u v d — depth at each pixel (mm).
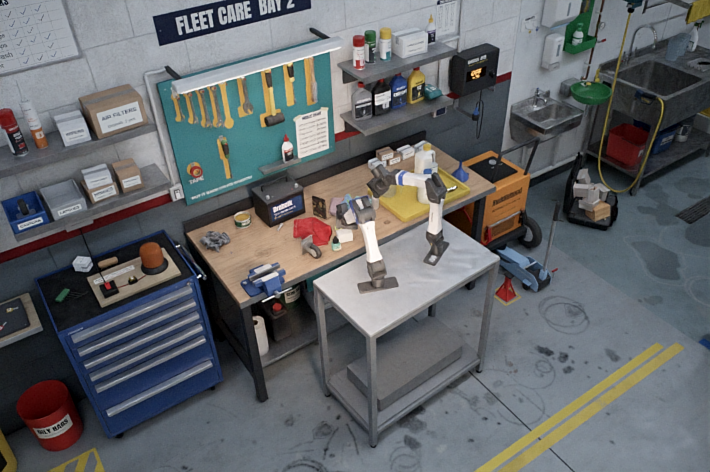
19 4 2490
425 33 3556
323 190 3815
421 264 3222
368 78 3374
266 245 3419
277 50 3239
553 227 4029
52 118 2801
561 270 4528
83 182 2952
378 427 3390
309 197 3761
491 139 4695
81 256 3242
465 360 3717
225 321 3898
